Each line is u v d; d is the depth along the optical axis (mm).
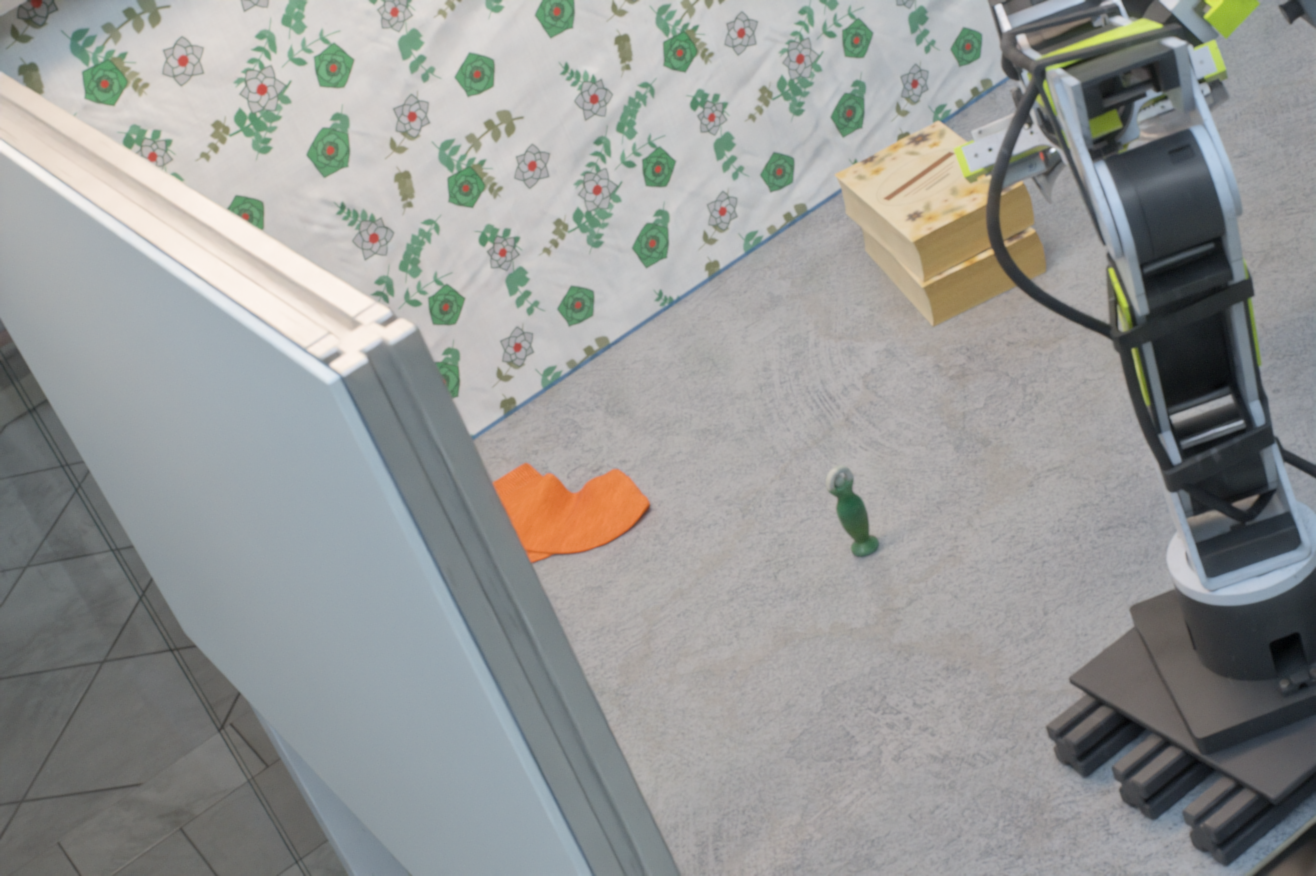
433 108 2019
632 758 1678
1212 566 1404
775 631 1738
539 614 1070
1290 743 1402
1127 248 1196
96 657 3850
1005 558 1709
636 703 1728
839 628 1713
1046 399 1855
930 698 1612
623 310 2177
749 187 2210
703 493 1924
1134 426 1783
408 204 2033
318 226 1996
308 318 1041
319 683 1509
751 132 2193
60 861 3415
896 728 1600
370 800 1622
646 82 2120
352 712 1458
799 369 2028
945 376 1935
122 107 1879
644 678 1749
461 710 1144
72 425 1873
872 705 1629
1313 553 1402
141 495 1748
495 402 2135
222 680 3654
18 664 3924
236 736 3513
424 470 1019
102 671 3807
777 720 1653
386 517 1036
